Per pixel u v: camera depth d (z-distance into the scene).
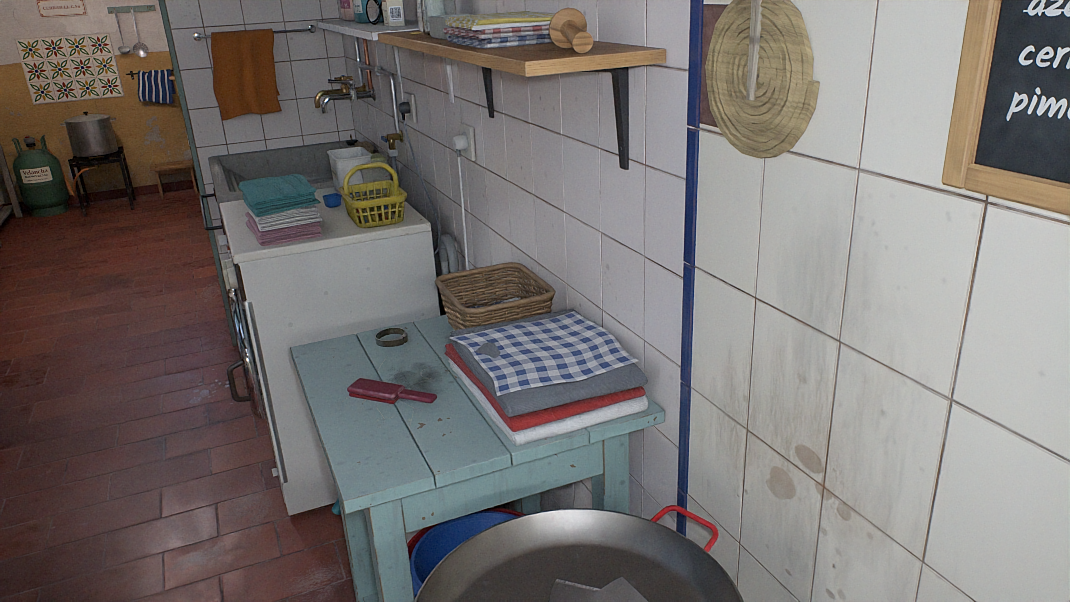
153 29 5.935
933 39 0.723
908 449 0.848
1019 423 0.718
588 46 1.105
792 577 1.089
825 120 0.866
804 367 0.980
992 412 0.742
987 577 0.784
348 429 1.313
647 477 1.447
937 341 0.785
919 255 0.785
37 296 4.259
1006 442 0.735
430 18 1.519
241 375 3.279
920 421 0.825
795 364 0.995
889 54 0.771
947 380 0.783
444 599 1.013
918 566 0.868
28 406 3.114
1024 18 0.633
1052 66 0.620
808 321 0.956
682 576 1.044
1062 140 0.624
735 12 0.948
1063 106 0.618
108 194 6.182
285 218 2.099
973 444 0.769
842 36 0.821
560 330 1.457
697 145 1.094
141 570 2.198
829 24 0.835
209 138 3.222
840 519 0.973
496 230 1.960
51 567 2.227
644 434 1.424
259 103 3.171
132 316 3.933
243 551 2.253
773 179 0.964
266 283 2.100
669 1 1.093
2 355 3.572
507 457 1.222
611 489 1.401
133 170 6.200
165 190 6.338
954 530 0.811
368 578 1.775
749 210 1.019
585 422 1.282
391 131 2.806
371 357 1.560
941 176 0.743
